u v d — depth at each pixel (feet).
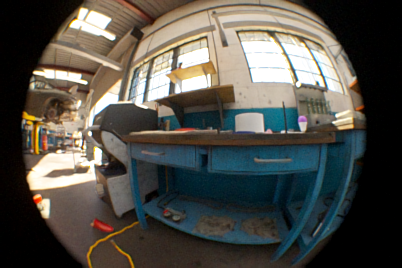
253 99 2.769
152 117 3.465
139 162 2.932
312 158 0.696
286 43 2.034
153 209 2.181
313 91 1.526
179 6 4.756
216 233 1.411
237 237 1.218
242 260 0.899
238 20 2.784
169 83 4.323
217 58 3.104
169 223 1.738
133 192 1.998
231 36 3.009
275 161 0.829
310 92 1.594
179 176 3.733
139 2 3.017
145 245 1.371
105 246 0.774
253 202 2.350
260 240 0.958
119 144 2.327
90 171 4.807
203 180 3.335
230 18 2.952
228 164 1.180
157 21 5.804
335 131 0.511
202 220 1.819
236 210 2.094
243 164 1.105
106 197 2.090
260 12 1.131
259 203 2.223
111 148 2.096
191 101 3.107
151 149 1.715
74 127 16.027
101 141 1.970
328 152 0.723
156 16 5.455
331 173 1.171
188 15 4.023
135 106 2.771
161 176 4.113
